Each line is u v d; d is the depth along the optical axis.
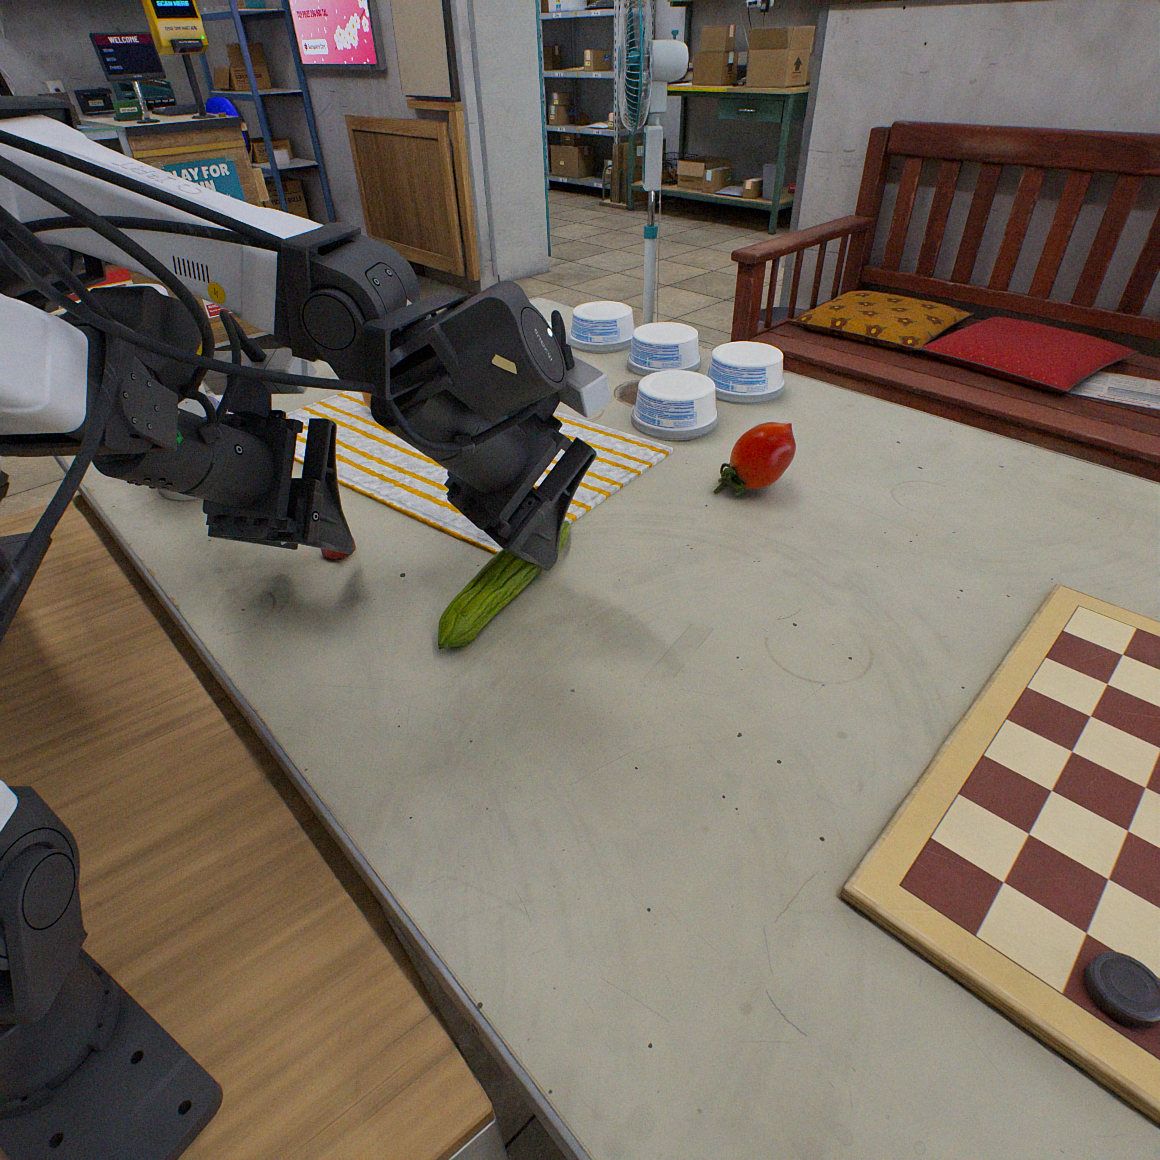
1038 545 0.641
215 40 4.870
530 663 0.539
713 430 0.844
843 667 0.527
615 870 0.404
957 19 2.013
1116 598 0.580
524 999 0.351
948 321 2.109
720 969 0.360
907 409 0.875
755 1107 0.313
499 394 0.432
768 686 0.514
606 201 5.784
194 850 0.461
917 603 0.582
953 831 0.406
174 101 4.959
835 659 0.533
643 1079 0.323
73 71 4.696
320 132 4.386
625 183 5.609
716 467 0.772
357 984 0.393
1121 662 0.508
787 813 0.430
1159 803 0.417
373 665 0.542
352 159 4.252
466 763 0.467
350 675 0.535
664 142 5.714
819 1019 0.341
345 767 0.467
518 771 0.460
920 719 0.485
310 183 4.754
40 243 0.313
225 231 0.389
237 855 0.457
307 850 0.459
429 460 0.795
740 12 4.768
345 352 0.419
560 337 0.475
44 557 0.734
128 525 0.712
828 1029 0.337
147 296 0.448
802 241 2.106
